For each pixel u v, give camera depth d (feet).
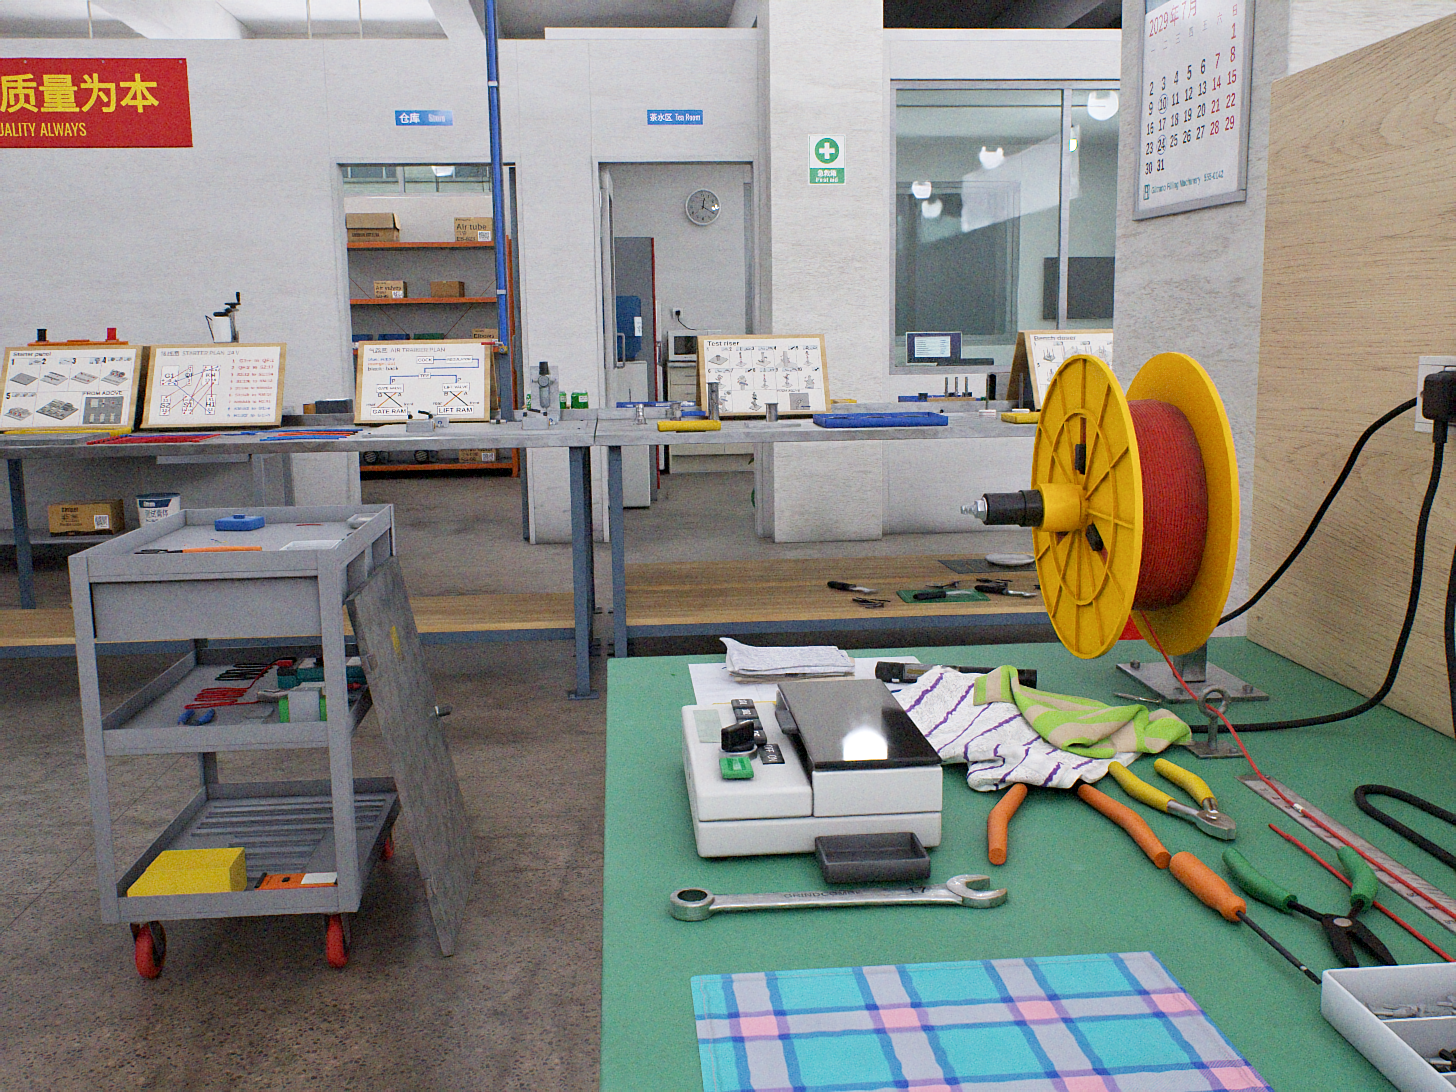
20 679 15.398
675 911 2.750
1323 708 4.182
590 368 24.312
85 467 23.834
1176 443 4.094
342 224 23.801
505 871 9.677
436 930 8.330
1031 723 3.751
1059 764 3.388
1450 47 3.773
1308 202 4.563
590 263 24.029
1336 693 4.348
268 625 7.771
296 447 13.435
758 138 23.951
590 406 24.417
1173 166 6.675
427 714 9.298
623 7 33.558
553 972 8.136
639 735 4.011
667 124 23.767
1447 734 3.876
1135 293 7.231
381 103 23.317
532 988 7.941
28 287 23.292
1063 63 24.190
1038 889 2.870
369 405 15.311
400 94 23.321
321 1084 6.955
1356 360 4.296
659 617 14.728
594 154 23.747
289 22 34.604
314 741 7.799
